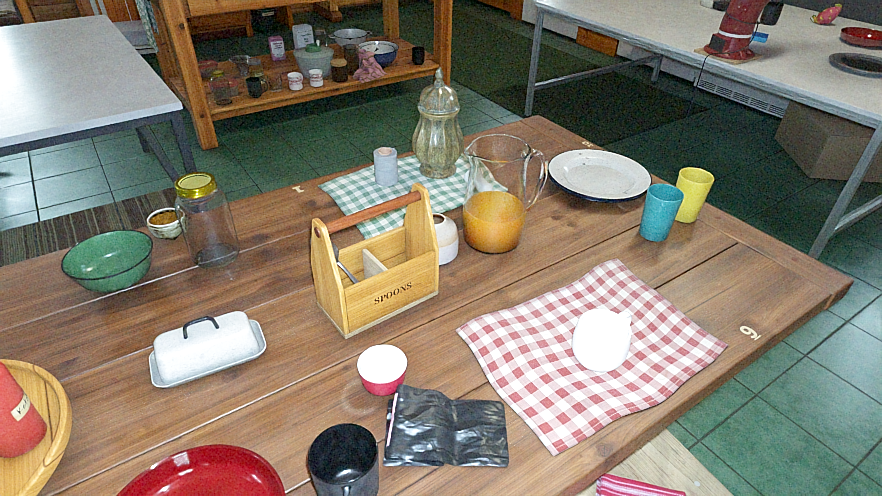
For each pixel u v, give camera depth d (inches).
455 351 36.13
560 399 33.15
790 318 39.46
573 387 33.90
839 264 93.75
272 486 27.26
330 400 32.77
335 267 33.59
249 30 187.22
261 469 27.72
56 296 39.36
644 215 46.10
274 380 33.84
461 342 36.79
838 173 116.56
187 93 112.98
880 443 65.71
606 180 53.91
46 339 36.07
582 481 29.62
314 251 35.24
